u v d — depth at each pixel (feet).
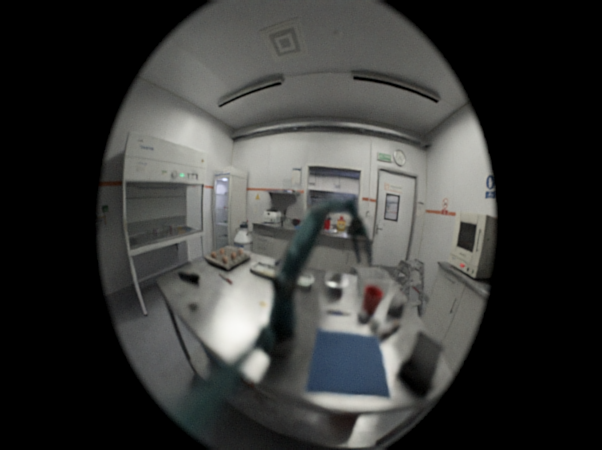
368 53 2.860
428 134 5.465
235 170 8.675
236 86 5.294
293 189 9.375
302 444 1.201
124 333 1.469
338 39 2.628
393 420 1.207
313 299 2.157
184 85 3.959
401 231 7.554
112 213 2.227
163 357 1.954
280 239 7.754
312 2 1.543
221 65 3.697
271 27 2.416
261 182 10.073
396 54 2.324
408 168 6.742
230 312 1.608
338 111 7.236
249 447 0.991
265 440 1.215
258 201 10.324
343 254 6.766
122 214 2.792
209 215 9.123
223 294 1.926
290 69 4.482
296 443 1.221
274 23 2.290
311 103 6.923
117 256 2.496
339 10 1.642
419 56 1.810
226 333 1.268
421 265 4.486
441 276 3.133
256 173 10.128
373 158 7.491
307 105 7.167
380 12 1.221
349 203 1.704
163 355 2.008
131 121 2.307
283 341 1.189
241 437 1.149
